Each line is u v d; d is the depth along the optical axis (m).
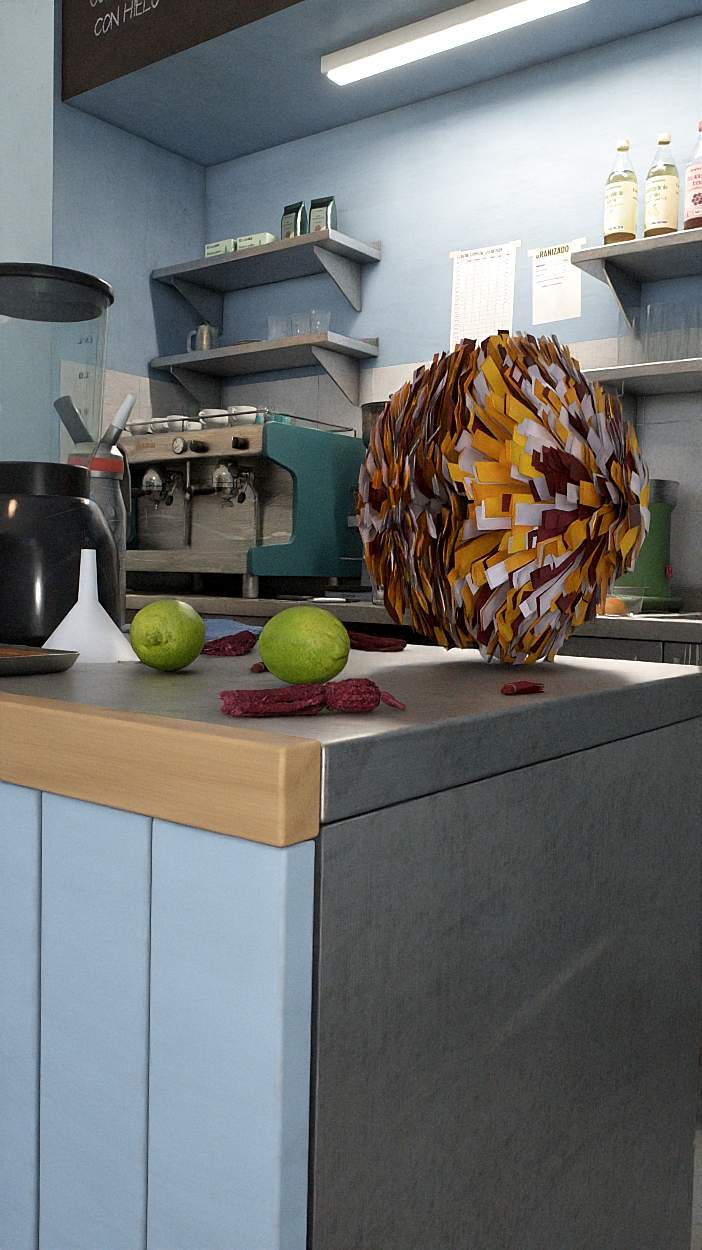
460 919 0.592
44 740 0.565
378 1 2.601
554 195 2.885
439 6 2.618
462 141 3.060
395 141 3.205
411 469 0.872
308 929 0.483
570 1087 0.727
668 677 0.850
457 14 2.612
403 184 3.192
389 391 3.242
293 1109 0.481
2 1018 0.606
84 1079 0.561
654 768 0.825
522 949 0.656
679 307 2.680
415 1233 0.570
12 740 0.583
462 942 0.595
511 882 0.640
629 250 2.482
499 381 0.849
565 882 0.703
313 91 3.097
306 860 0.479
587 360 2.835
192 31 2.849
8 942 0.600
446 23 2.633
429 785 0.558
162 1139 0.522
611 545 0.846
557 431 0.808
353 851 0.505
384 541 0.902
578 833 0.715
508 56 2.861
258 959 0.477
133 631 0.781
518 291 2.962
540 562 0.813
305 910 0.480
